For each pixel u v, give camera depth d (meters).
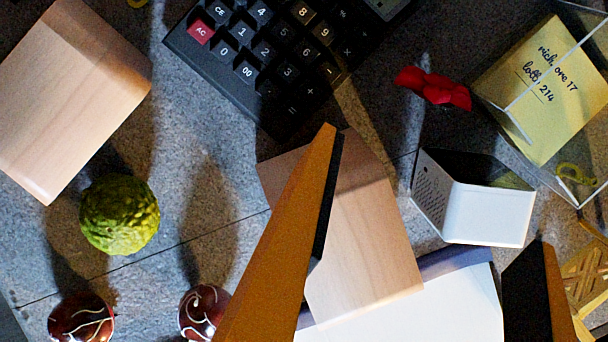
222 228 0.641
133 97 0.497
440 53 0.624
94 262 0.633
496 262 0.686
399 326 0.683
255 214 0.642
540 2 0.623
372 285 0.559
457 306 0.686
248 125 0.619
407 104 0.633
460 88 0.603
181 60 0.597
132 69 0.504
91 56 0.486
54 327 0.594
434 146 0.646
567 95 0.633
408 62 0.623
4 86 0.483
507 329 0.144
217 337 0.108
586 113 0.641
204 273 0.650
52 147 0.498
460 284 0.680
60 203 0.615
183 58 0.588
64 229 0.622
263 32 0.586
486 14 0.620
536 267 0.145
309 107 0.608
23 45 0.477
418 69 0.612
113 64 0.492
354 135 0.600
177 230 0.636
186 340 0.665
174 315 0.657
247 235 0.645
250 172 0.630
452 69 0.629
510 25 0.626
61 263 0.629
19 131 0.492
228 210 0.637
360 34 0.589
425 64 0.625
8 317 1.700
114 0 0.576
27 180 0.503
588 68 0.629
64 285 0.635
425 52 0.622
